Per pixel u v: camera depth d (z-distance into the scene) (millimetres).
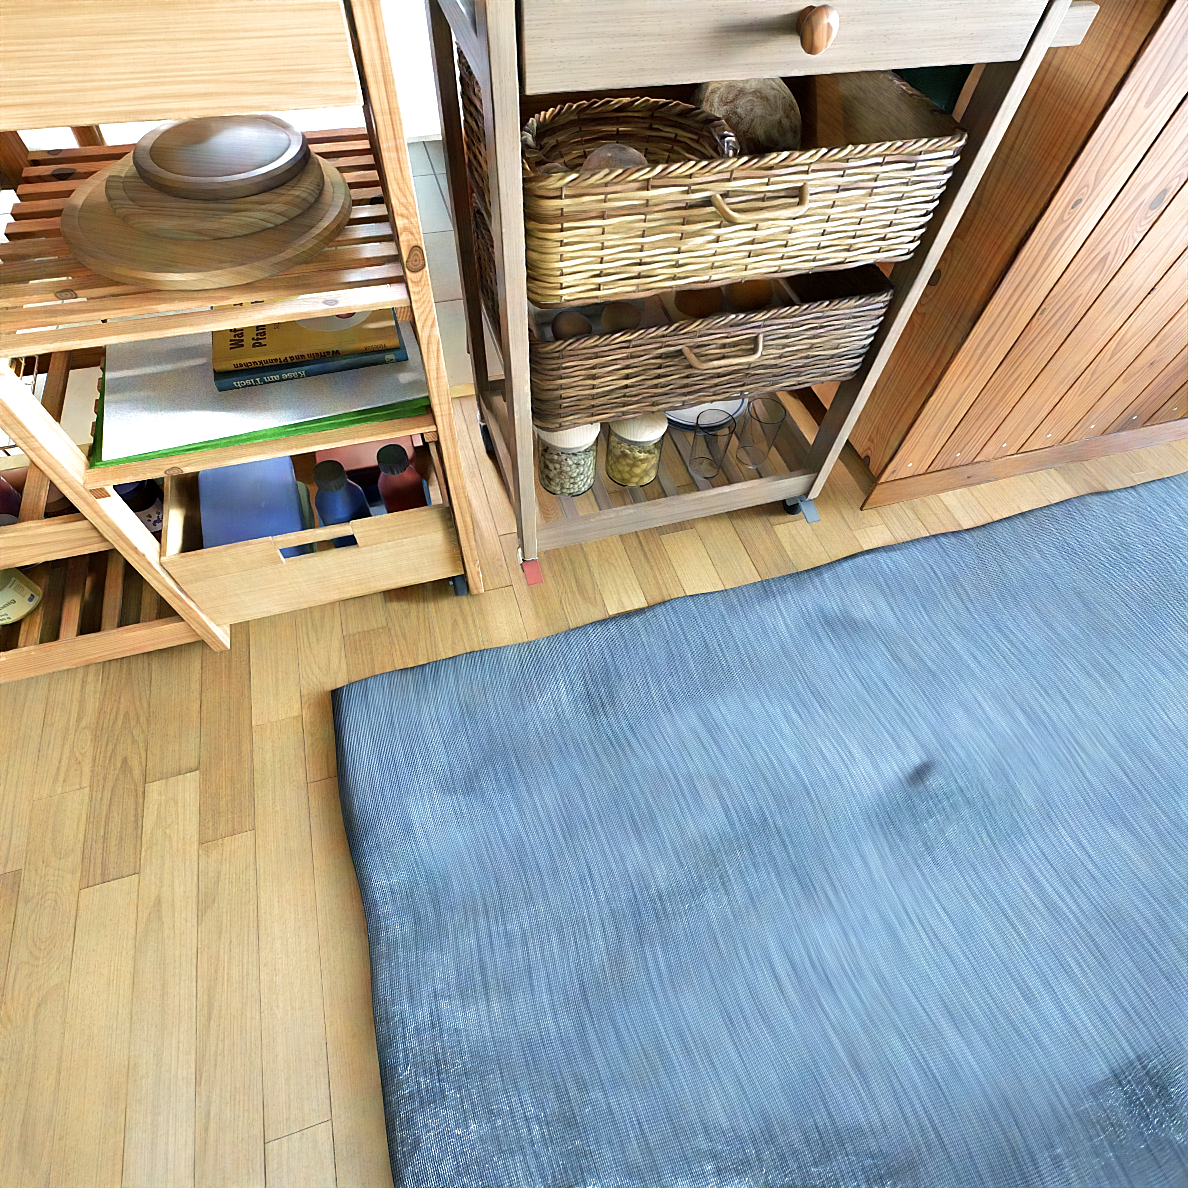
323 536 855
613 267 653
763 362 825
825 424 1017
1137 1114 732
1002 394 1035
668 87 840
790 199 651
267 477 933
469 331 1037
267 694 959
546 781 903
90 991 752
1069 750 966
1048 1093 739
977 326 884
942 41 564
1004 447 1175
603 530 1023
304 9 429
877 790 919
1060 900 852
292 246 624
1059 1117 727
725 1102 720
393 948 781
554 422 802
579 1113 709
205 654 989
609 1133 701
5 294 588
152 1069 716
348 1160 683
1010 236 802
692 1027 756
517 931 801
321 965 777
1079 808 919
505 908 814
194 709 941
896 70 788
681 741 944
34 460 637
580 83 510
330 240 651
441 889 820
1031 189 764
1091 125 687
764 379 850
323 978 770
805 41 510
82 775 883
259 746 916
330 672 983
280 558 865
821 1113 719
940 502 1233
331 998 759
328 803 879
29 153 725
